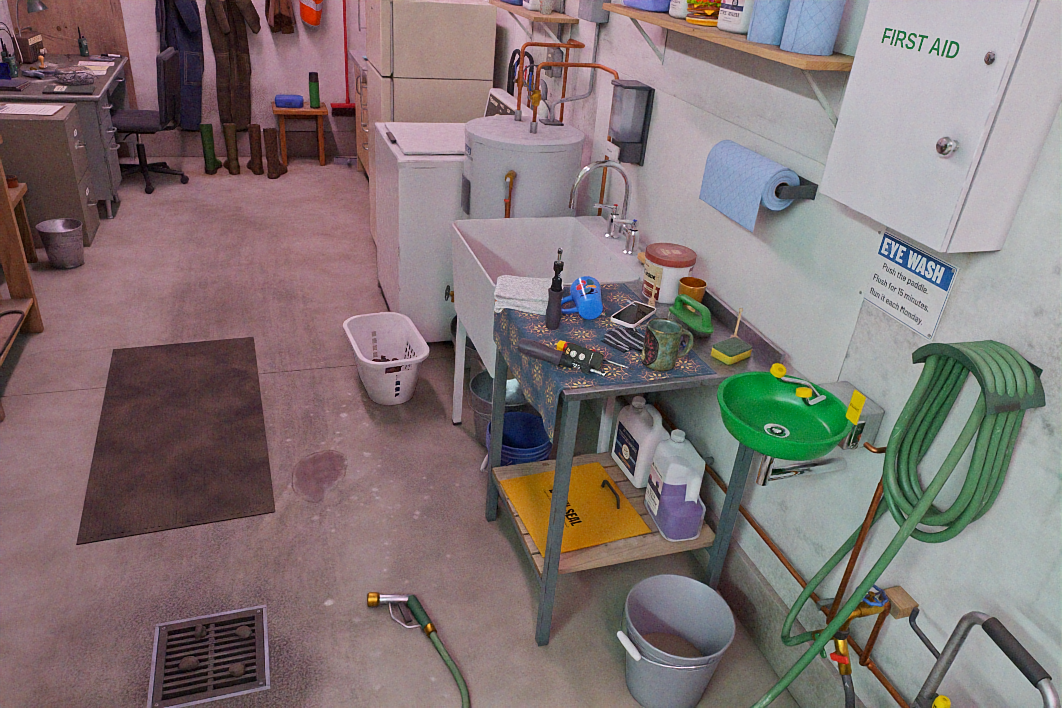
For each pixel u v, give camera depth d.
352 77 6.259
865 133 1.550
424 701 2.053
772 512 2.215
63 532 2.481
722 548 2.287
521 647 2.232
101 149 4.631
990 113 1.286
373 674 2.113
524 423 2.898
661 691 2.016
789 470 1.852
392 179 3.440
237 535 2.532
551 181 2.944
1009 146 1.333
